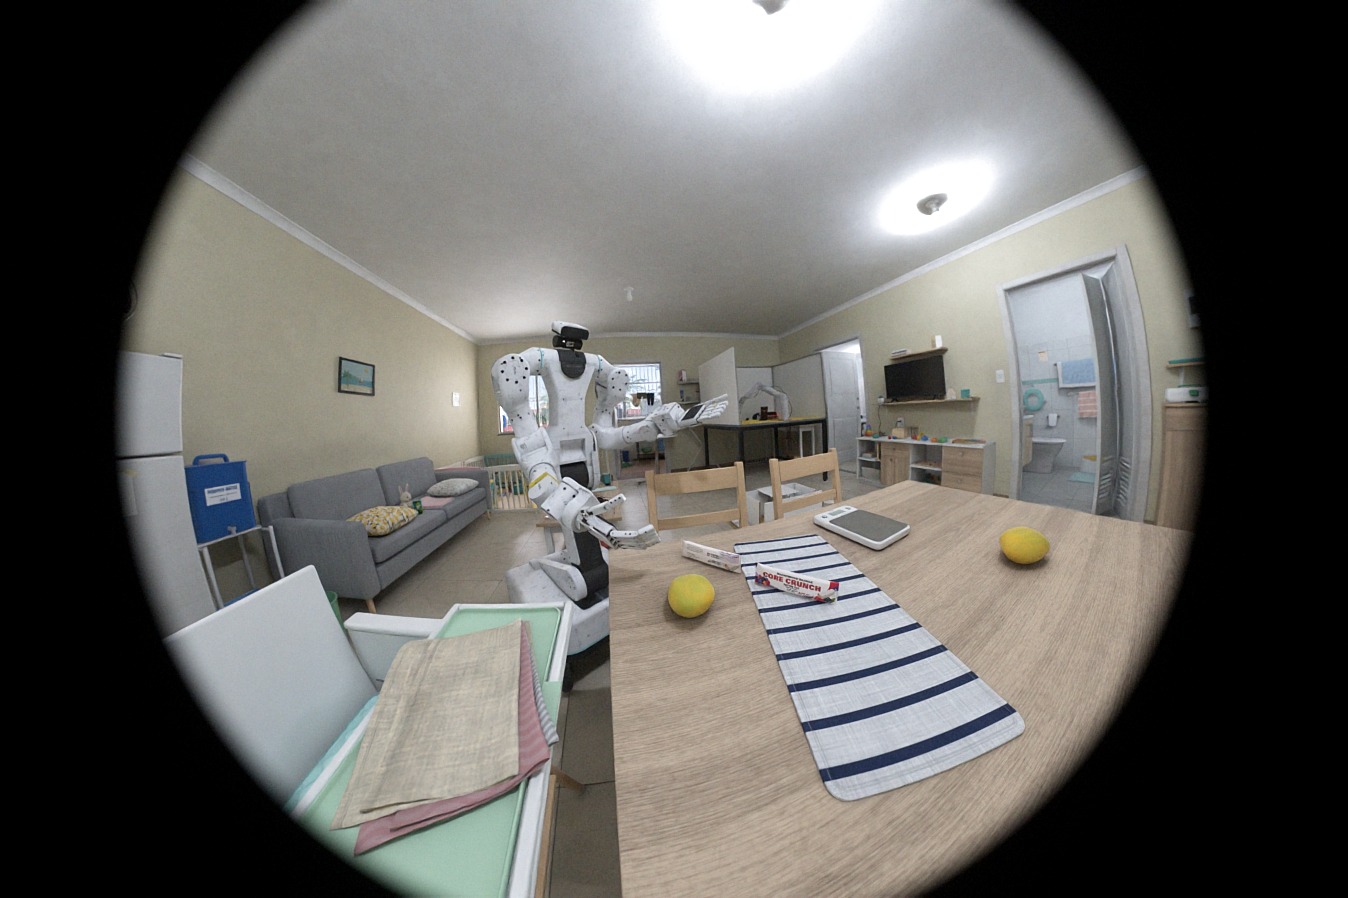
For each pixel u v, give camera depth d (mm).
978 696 125
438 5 314
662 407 938
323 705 170
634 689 235
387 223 1175
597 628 798
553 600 846
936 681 160
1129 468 668
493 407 3982
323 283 1173
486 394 3958
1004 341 1449
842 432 4088
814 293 2988
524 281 2365
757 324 4263
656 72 697
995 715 102
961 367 1869
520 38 493
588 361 966
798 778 121
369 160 742
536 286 2506
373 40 325
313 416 1171
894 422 2711
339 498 1173
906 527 472
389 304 1900
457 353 3266
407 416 2222
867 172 1123
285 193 654
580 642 742
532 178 1193
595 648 780
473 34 434
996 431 1577
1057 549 246
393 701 158
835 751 133
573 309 3228
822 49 541
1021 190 848
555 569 947
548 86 700
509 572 1017
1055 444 1641
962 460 1680
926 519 518
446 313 2695
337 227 1026
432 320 2637
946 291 1893
